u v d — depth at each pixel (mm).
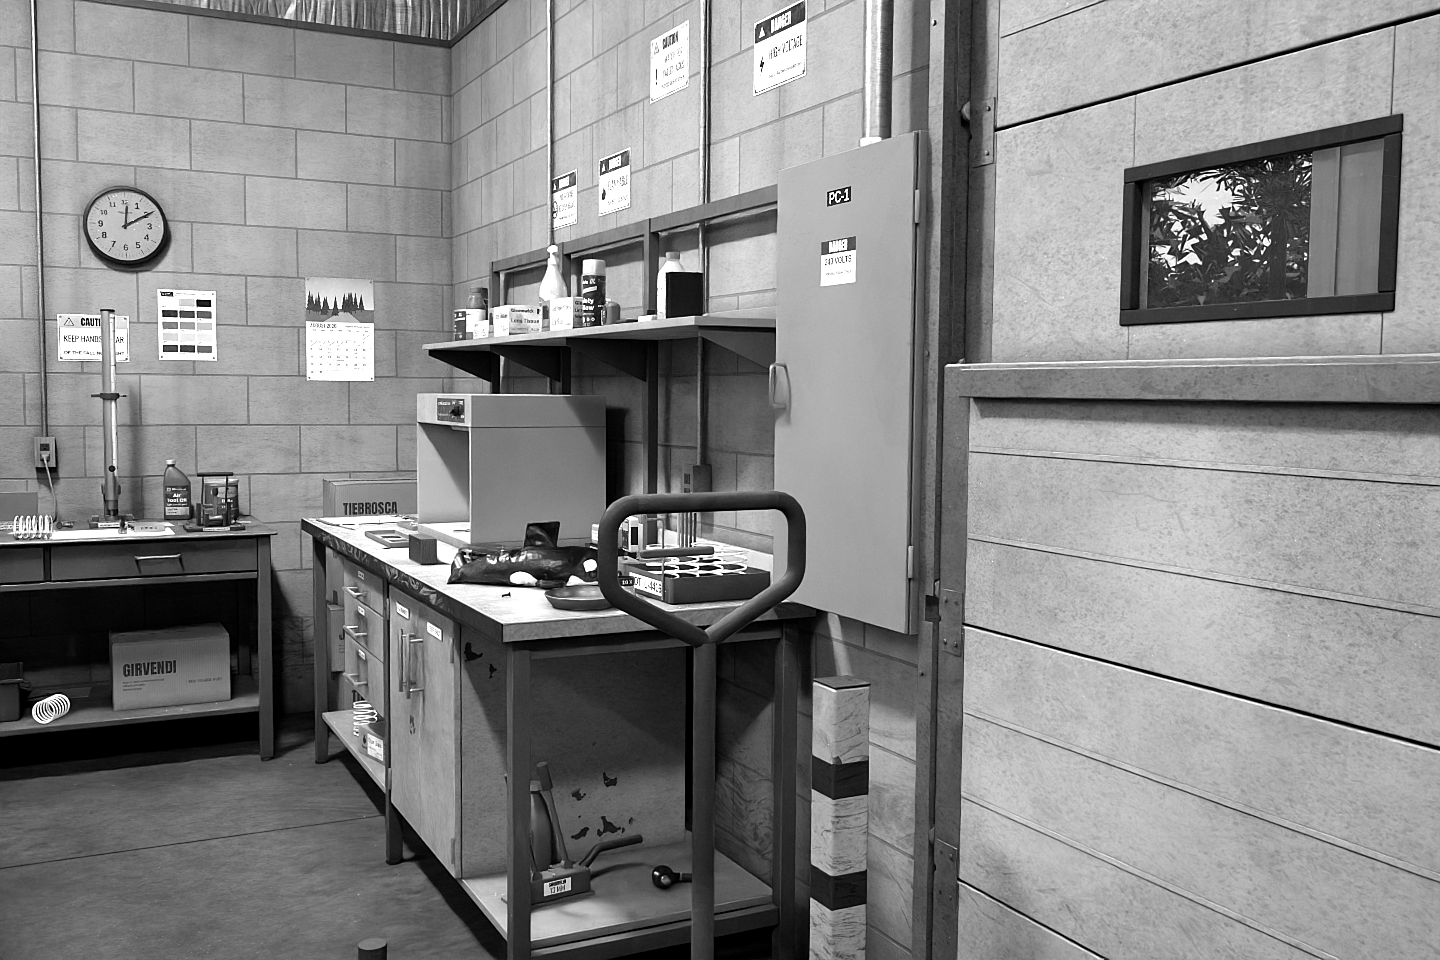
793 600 2840
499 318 4206
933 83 2397
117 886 3611
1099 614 2066
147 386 5205
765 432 3260
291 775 4656
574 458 3924
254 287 5363
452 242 5710
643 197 3887
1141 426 1977
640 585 3059
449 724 3181
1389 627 1618
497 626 2701
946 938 2441
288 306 5429
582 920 2939
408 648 3371
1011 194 2301
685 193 3633
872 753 2867
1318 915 1719
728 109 3394
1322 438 1697
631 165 3960
